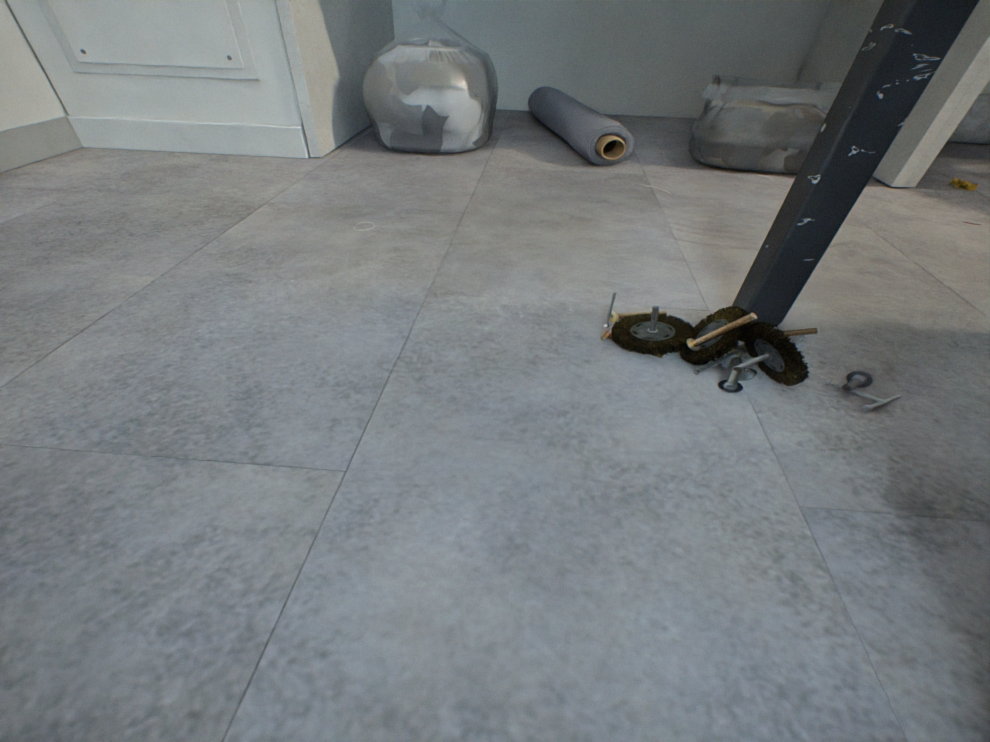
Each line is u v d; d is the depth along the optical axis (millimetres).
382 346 509
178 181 914
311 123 1007
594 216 829
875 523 351
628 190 947
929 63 347
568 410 438
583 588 306
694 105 1522
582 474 380
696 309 588
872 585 313
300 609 291
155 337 510
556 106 1245
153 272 624
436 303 582
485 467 383
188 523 335
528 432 415
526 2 1370
